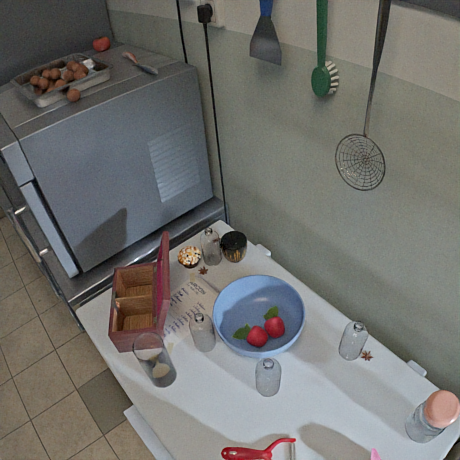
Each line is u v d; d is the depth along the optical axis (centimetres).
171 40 111.3
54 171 90.9
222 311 100.0
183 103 107.0
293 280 109.8
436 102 57.5
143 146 105.7
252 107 98.4
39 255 106.5
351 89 70.6
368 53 63.0
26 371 182.4
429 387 81.8
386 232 82.9
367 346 92.2
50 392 173.6
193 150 119.3
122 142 100.3
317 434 77.4
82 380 178.5
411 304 87.4
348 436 76.2
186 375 90.5
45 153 86.7
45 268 138.9
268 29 72.4
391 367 87.2
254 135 104.2
